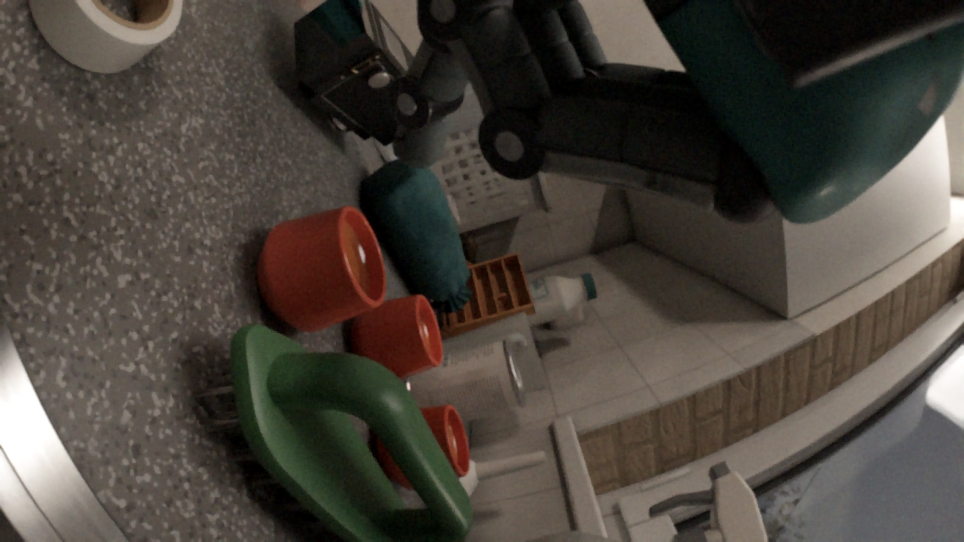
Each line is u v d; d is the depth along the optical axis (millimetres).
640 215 1235
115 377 92
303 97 319
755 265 633
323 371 136
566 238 1362
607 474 537
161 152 139
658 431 519
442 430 263
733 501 213
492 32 62
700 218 820
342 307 196
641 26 1198
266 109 248
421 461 147
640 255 1175
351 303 195
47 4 59
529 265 1385
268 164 238
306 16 280
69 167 86
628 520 451
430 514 188
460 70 93
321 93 291
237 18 218
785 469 426
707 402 509
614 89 75
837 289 539
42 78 70
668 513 438
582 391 609
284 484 127
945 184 478
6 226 58
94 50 86
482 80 69
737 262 700
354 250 232
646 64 1229
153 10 118
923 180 482
